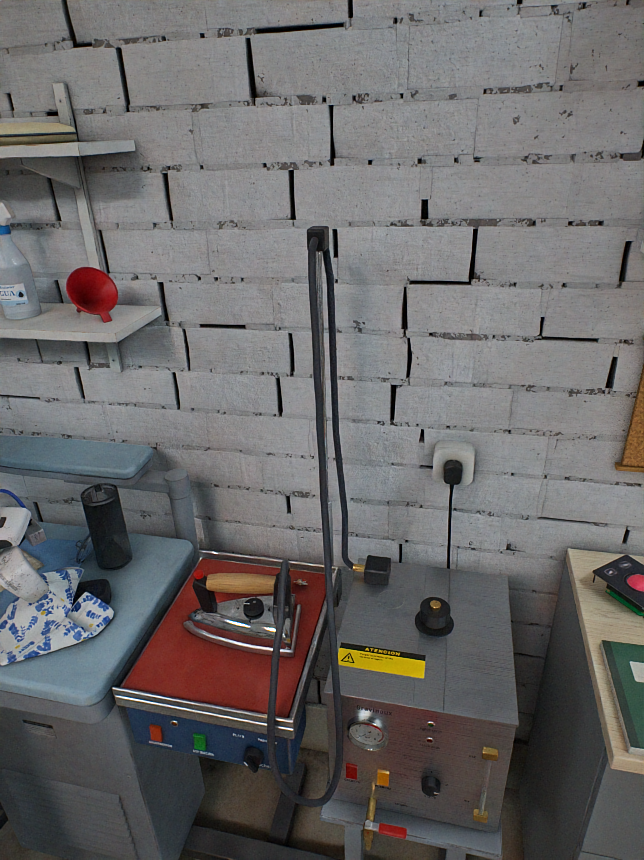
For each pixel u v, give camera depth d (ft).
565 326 3.644
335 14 3.187
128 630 3.572
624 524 4.160
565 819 3.759
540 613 4.680
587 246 3.414
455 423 4.107
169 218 3.926
